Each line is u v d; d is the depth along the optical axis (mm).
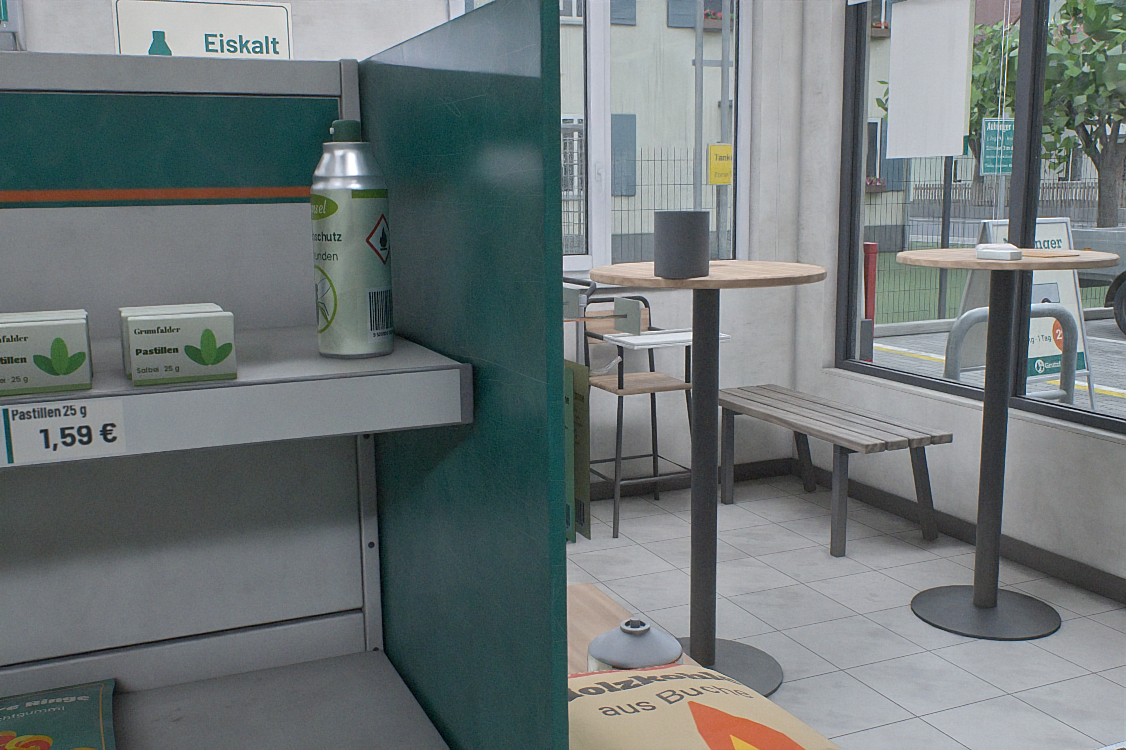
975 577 3402
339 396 676
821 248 4755
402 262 862
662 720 946
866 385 4554
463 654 797
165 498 922
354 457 980
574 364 823
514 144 626
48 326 636
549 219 595
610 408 4672
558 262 600
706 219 2569
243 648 968
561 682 642
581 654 1382
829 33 4589
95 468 897
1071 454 3628
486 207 677
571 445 811
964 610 3378
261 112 904
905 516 4384
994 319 3246
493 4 638
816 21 4661
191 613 945
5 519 876
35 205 850
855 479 4670
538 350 618
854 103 4608
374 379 683
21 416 608
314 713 891
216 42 3841
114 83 855
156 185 881
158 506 921
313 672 967
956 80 4078
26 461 612
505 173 643
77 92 850
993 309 3245
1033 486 3786
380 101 883
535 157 600
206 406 646
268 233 921
